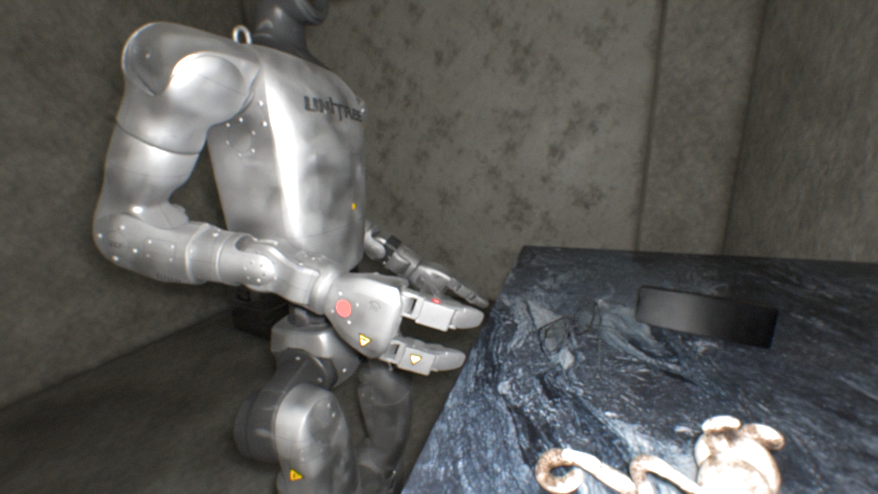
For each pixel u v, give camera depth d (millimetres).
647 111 1874
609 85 1905
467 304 2446
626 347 475
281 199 398
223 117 347
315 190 419
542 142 2096
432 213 2464
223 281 371
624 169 1980
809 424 332
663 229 1872
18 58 1480
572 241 2178
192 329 2172
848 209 993
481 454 309
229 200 413
